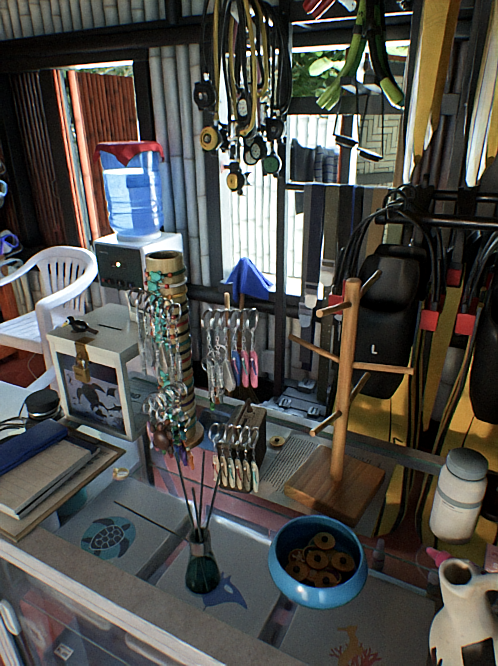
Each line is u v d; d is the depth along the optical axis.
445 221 0.745
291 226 4.551
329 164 3.227
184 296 0.673
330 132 4.042
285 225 1.905
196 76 2.132
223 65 1.533
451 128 1.839
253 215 4.699
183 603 0.518
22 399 1.470
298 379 2.543
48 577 0.575
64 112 2.604
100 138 2.853
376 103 1.574
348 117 1.901
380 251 0.897
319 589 0.486
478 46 0.707
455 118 1.820
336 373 0.885
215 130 1.502
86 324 0.758
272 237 4.695
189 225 2.471
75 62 2.377
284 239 1.924
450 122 1.834
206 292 2.531
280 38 1.522
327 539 0.560
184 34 2.032
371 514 0.631
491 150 0.610
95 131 2.806
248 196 4.646
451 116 1.824
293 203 4.454
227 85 1.554
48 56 2.428
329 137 4.065
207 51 2.060
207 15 1.984
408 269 0.805
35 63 2.496
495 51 0.625
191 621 0.499
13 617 0.722
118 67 6.064
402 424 0.882
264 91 1.484
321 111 1.666
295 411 2.123
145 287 2.235
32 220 3.105
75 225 2.854
